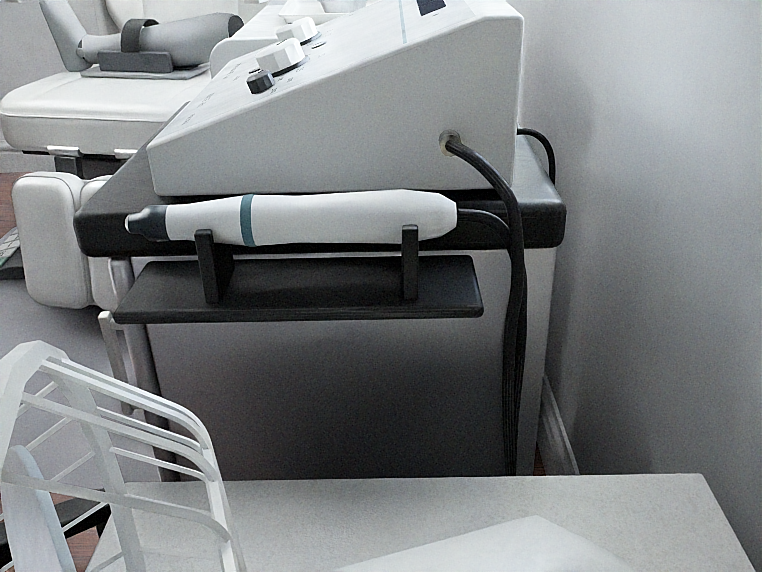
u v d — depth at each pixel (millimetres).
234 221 507
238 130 563
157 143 569
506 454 635
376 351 658
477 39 529
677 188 701
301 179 583
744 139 566
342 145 569
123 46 1754
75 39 1823
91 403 181
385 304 521
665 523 519
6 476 89
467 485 557
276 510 539
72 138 1648
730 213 592
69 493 93
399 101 551
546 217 578
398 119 558
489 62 537
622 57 860
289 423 701
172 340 653
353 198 510
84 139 1643
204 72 1843
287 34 735
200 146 570
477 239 588
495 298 630
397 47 538
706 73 632
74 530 1078
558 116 1196
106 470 202
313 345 655
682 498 540
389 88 547
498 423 701
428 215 506
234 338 651
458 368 668
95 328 1760
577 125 1074
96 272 1626
